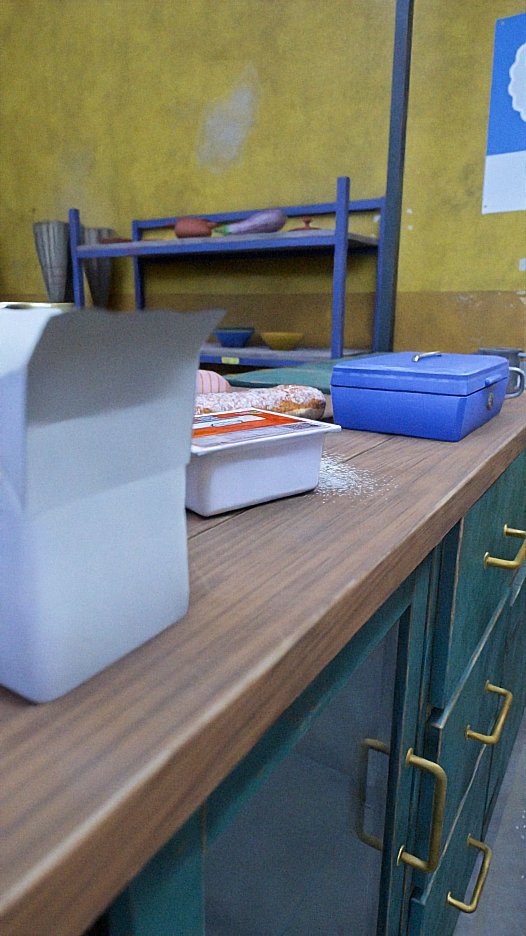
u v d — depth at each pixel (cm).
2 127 297.9
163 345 23.3
